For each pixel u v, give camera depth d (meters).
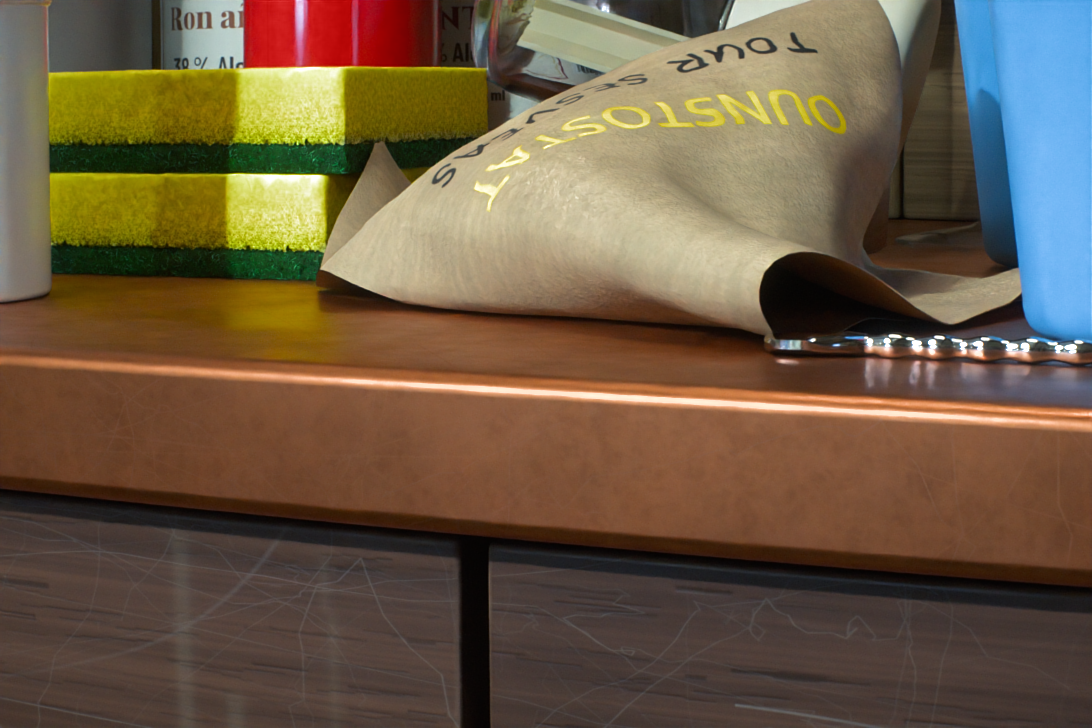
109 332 0.493
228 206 0.627
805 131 0.531
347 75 0.612
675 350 0.455
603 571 0.433
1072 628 0.394
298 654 0.465
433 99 0.659
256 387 0.441
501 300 0.514
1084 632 0.393
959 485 0.382
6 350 0.469
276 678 0.468
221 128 0.626
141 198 0.637
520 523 0.419
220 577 0.471
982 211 0.647
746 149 0.519
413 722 0.455
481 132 0.688
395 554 0.452
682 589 0.426
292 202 0.619
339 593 0.459
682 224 0.464
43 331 0.496
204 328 0.500
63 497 0.490
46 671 0.495
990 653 0.401
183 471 0.451
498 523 0.421
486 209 0.503
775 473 0.396
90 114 0.642
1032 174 0.451
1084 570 0.374
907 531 0.387
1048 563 0.376
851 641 0.412
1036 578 0.378
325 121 0.613
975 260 0.681
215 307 0.547
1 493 0.496
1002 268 0.652
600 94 0.532
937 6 0.696
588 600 0.435
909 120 0.718
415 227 0.529
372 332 0.490
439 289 0.525
